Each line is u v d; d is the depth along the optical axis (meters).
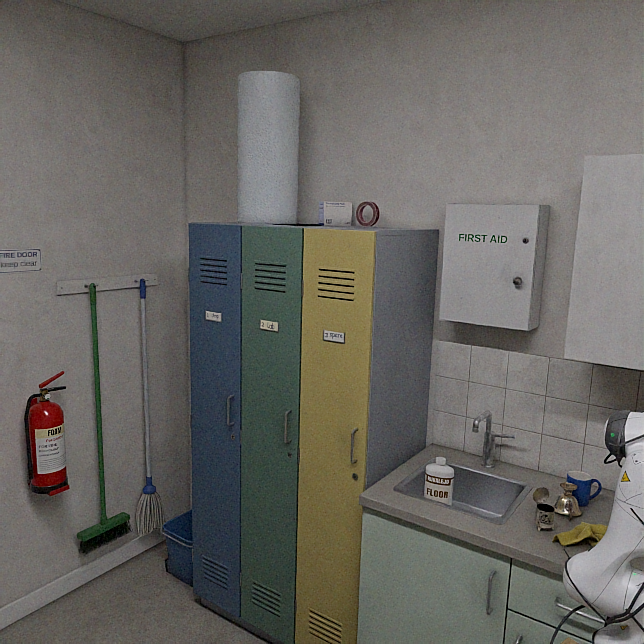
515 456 2.299
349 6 2.446
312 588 2.318
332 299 2.079
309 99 2.635
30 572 2.699
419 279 2.266
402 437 2.320
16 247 2.459
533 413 2.235
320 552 2.269
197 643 2.552
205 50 2.951
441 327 2.414
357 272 2.005
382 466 2.207
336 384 2.119
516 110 2.133
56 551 2.796
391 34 2.370
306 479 2.260
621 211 1.705
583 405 2.127
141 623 2.666
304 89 2.644
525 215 2.026
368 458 2.107
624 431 1.268
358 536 2.153
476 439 2.383
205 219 3.107
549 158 2.090
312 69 2.605
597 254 1.756
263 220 2.432
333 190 2.626
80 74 2.594
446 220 2.192
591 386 2.103
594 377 2.093
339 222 2.511
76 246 2.683
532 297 2.069
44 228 2.548
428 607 1.947
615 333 1.757
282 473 2.328
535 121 2.100
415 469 2.241
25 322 2.531
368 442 2.094
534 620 1.743
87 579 2.944
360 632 2.128
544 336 2.182
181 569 2.954
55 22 2.475
